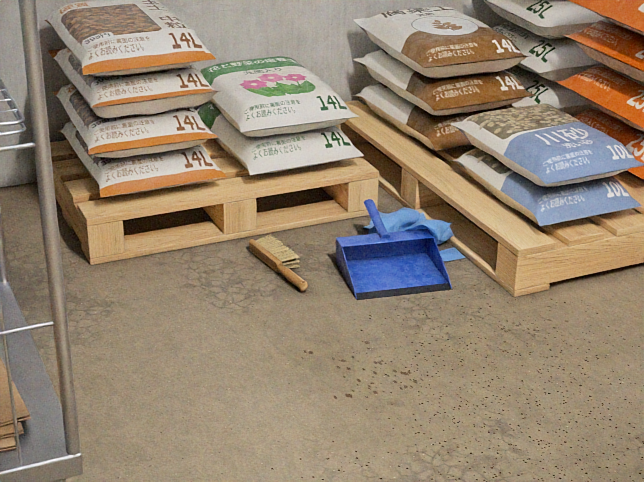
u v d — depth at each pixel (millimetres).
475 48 3146
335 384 2425
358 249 2924
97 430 2268
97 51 2756
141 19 2920
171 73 2881
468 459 2198
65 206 3088
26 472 1898
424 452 2216
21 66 3203
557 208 2784
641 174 2994
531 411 2343
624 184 3072
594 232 2805
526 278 2763
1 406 2002
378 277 2848
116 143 2841
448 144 3189
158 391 2394
